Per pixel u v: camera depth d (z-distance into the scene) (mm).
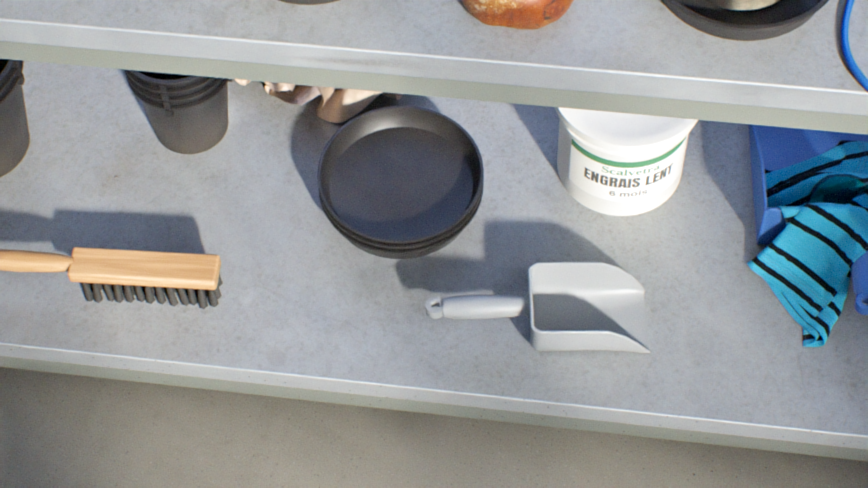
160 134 2124
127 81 2066
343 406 2185
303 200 2098
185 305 2016
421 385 1946
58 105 2198
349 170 2087
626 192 2025
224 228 2079
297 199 2099
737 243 2036
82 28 1500
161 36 1493
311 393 1991
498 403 1945
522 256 2039
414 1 1498
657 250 2035
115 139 2163
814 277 1989
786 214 1975
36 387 2219
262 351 1980
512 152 2126
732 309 1985
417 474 2127
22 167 2144
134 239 2075
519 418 1968
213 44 1492
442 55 1463
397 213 2048
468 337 1979
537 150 2126
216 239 2070
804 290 1988
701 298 1996
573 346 1935
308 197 2100
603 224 2060
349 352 1974
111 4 1511
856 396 1915
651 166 1990
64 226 2090
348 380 1954
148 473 2143
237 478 2134
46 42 1523
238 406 2191
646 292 2003
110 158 2146
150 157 2145
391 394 1964
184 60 1521
